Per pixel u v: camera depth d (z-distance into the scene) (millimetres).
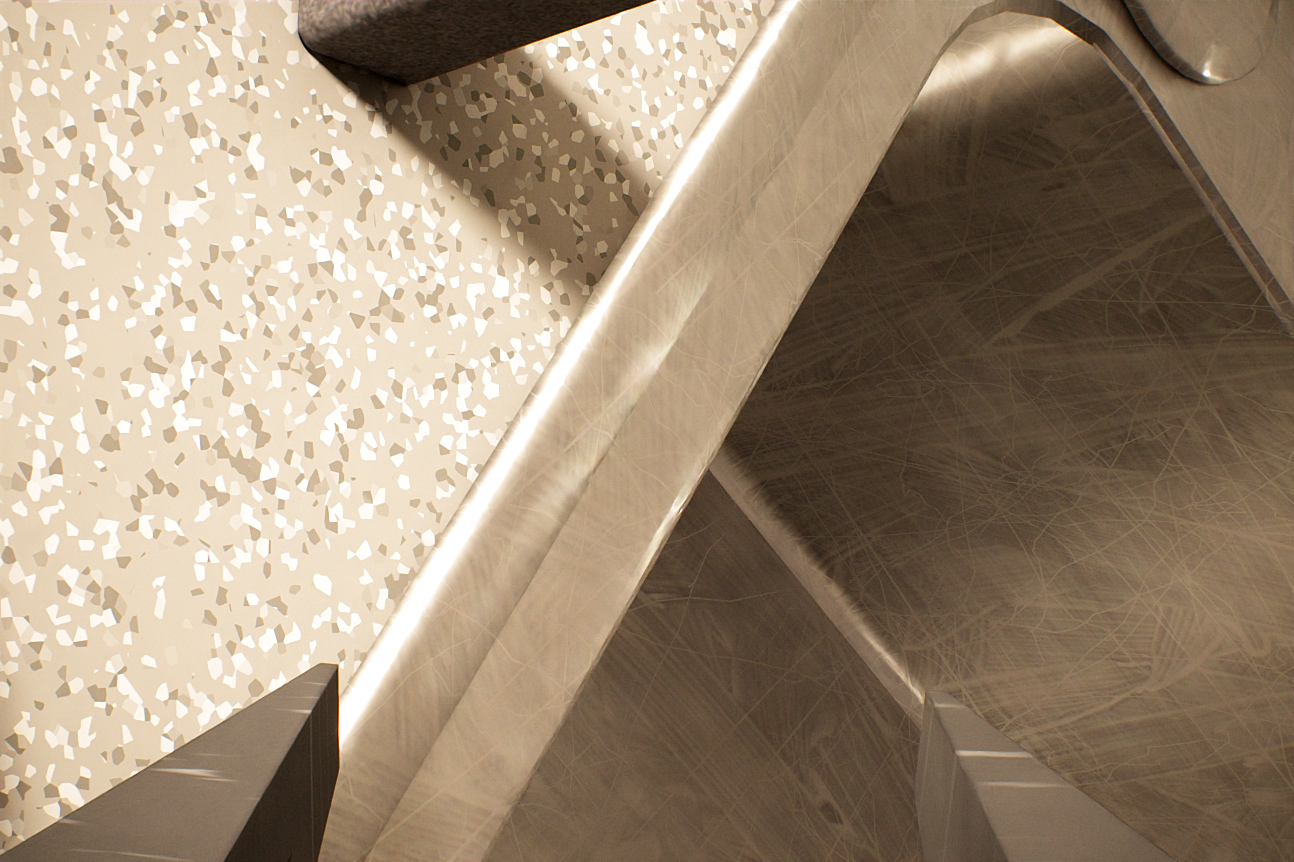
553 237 532
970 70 675
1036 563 792
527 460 514
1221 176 685
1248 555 760
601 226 541
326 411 489
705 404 550
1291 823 828
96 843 210
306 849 239
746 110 568
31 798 437
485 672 502
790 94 578
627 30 554
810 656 821
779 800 804
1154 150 678
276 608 476
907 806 841
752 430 796
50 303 453
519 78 532
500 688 504
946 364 752
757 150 568
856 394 772
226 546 470
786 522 816
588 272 537
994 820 222
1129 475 755
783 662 813
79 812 215
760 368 563
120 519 457
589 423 526
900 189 716
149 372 465
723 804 788
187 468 467
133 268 466
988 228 715
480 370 515
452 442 508
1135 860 215
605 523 527
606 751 761
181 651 461
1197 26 674
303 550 481
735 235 562
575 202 537
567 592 518
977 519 788
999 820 222
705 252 554
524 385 522
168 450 465
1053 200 701
